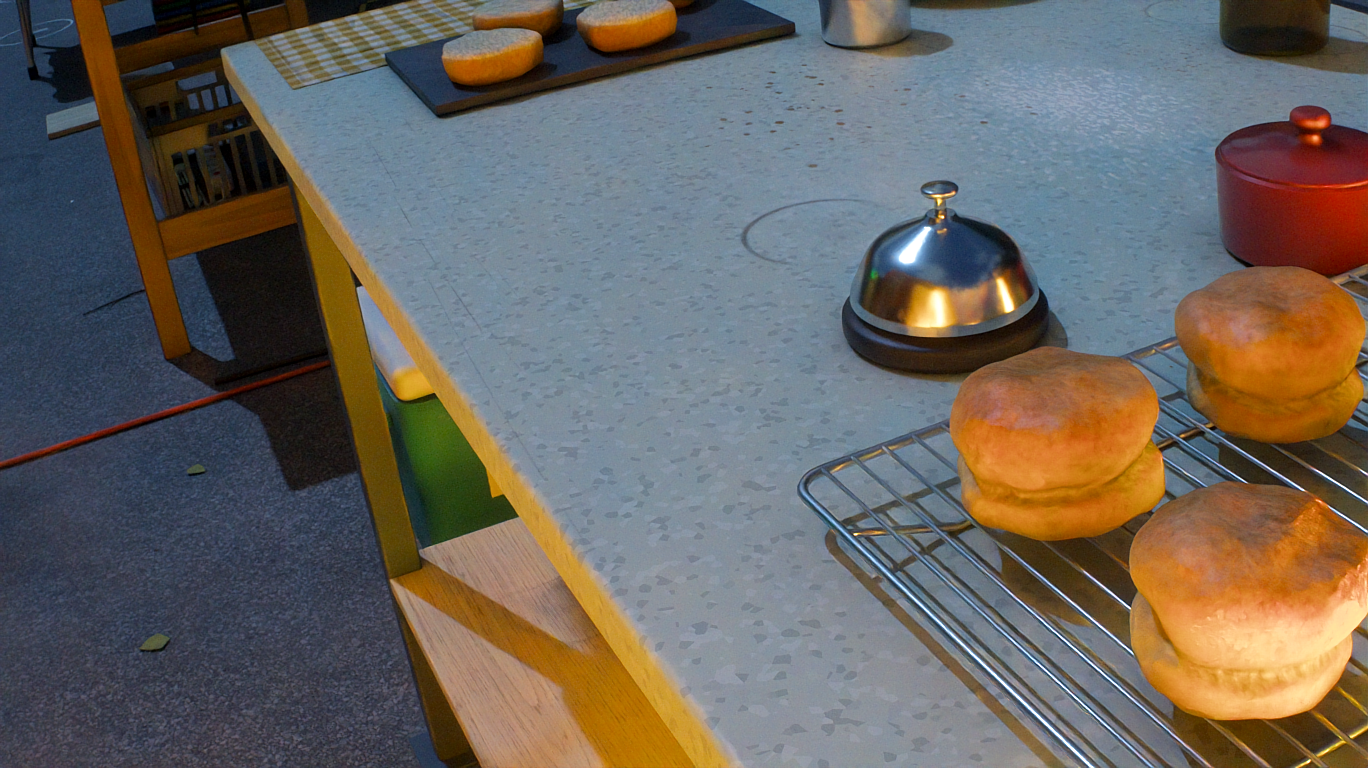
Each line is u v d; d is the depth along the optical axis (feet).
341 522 6.553
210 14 16.130
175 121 9.809
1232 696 1.183
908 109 2.852
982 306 1.894
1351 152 2.022
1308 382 1.524
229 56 3.949
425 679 4.914
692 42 3.333
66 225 10.656
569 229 2.506
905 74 3.051
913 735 1.338
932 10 3.473
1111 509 1.430
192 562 6.392
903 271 1.918
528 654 4.296
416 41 3.775
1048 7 3.406
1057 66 3.001
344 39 3.908
